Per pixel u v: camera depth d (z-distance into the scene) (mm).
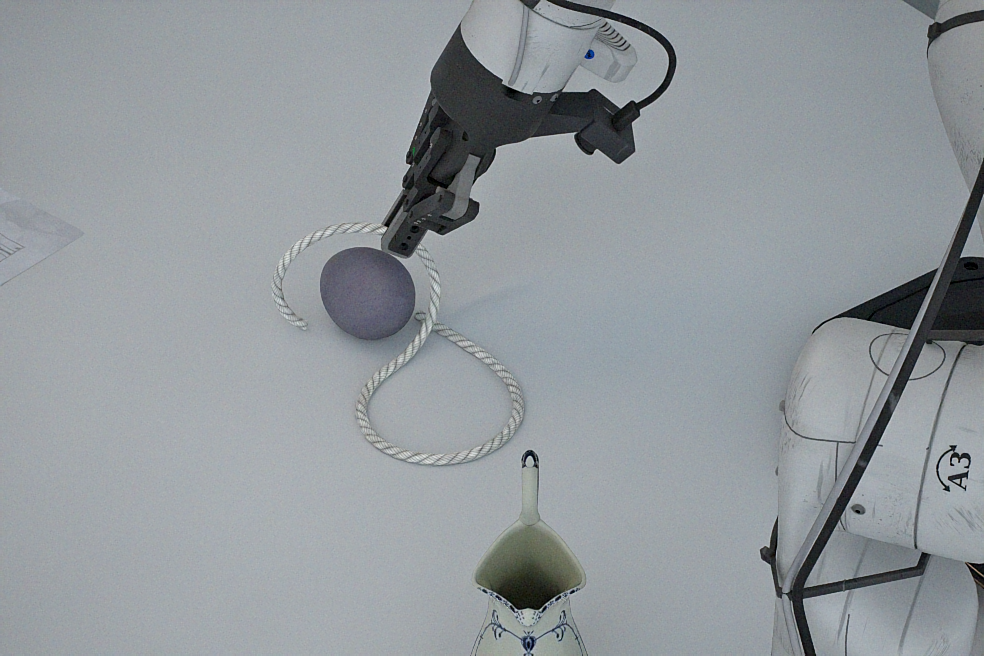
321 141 1759
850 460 974
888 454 974
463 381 1529
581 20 1379
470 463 1464
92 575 1387
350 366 1543
